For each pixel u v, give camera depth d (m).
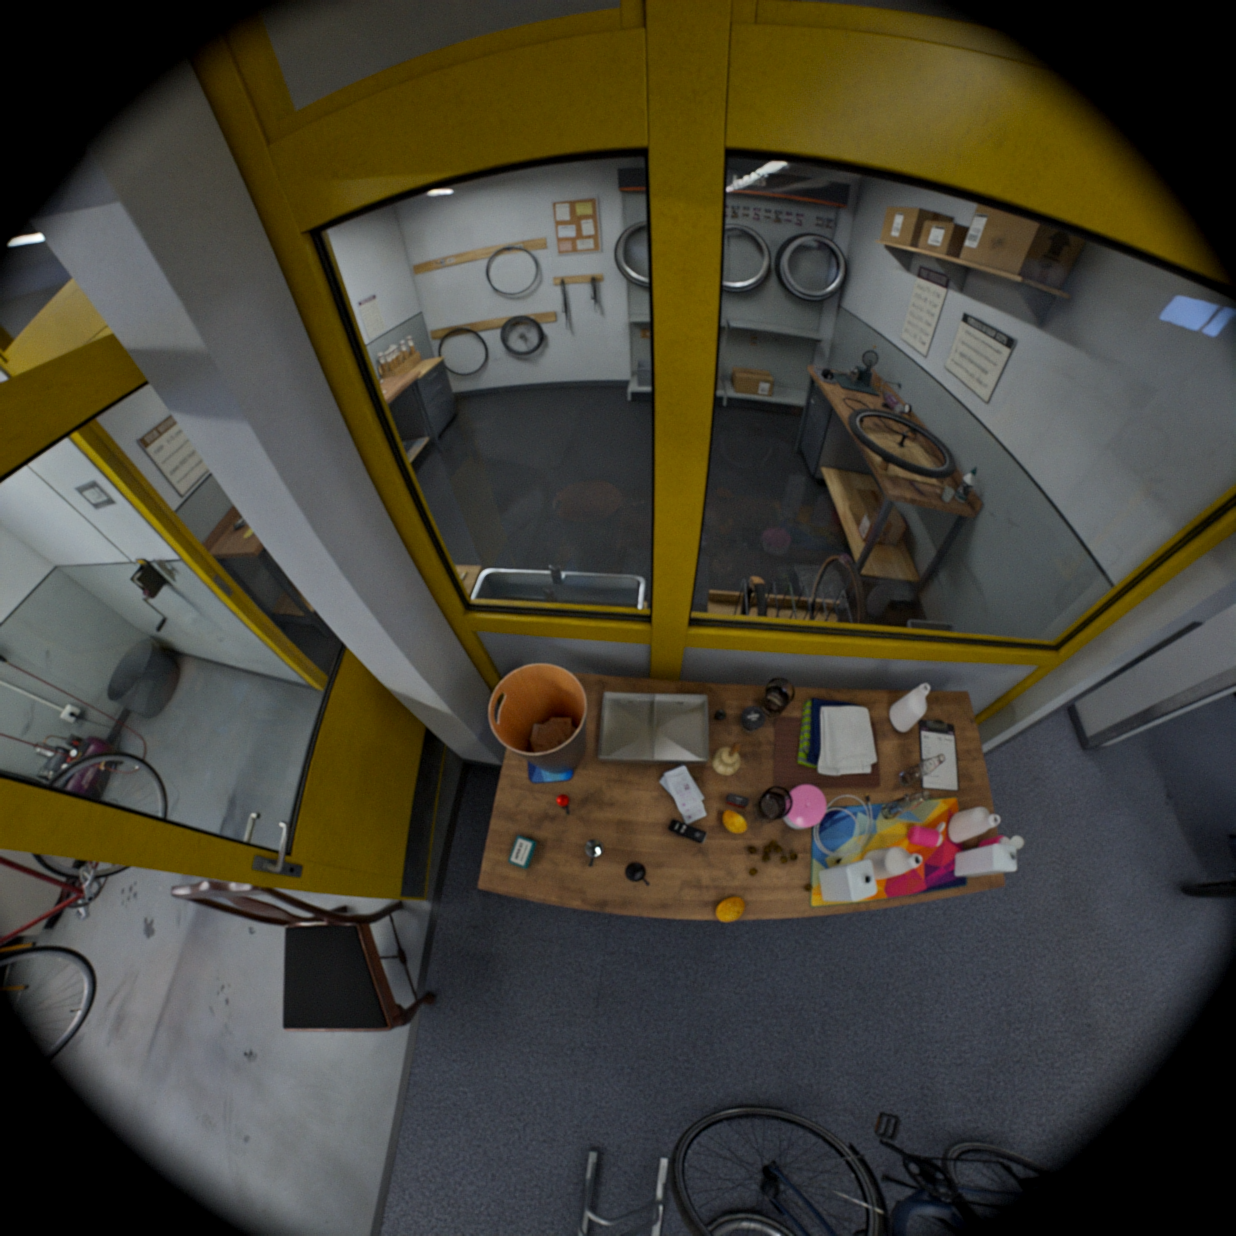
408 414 3.466
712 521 2.853
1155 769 1.344
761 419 3.755
